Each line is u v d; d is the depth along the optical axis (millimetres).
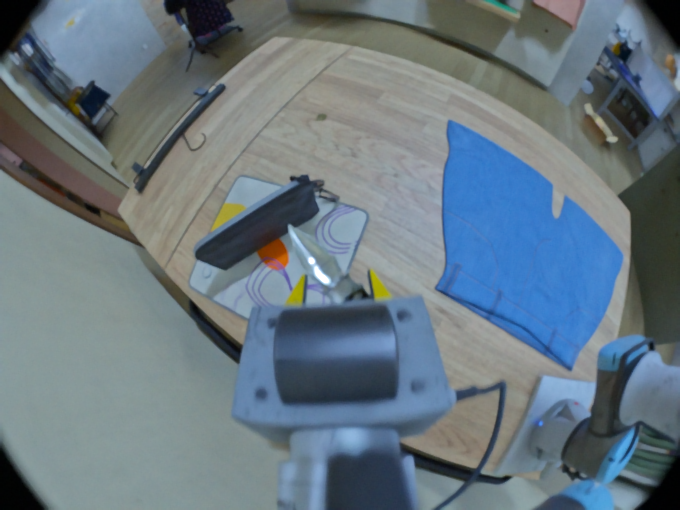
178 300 563
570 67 1082
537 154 404
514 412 290
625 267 312
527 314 326
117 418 131
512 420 286
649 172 653
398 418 84
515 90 1549
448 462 450
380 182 413
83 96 1240
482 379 316
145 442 134
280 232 378
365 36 1857
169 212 446
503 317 331
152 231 440
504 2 945
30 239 156
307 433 87
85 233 383
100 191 1206
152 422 169
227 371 417
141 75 2429
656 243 721
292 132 460
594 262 328
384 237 388
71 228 328
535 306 328
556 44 964
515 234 363
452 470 328
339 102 472
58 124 795
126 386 184
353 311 104
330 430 85
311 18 2101
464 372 323
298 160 440
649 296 828
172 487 105
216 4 1527
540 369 303
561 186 381
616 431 88
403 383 95
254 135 470
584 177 380
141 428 147
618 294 302
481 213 378
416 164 416
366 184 414
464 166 403
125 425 132
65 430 56
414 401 88
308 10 2141
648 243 825
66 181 857
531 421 266
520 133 420
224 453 204
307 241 201
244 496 151
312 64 523
